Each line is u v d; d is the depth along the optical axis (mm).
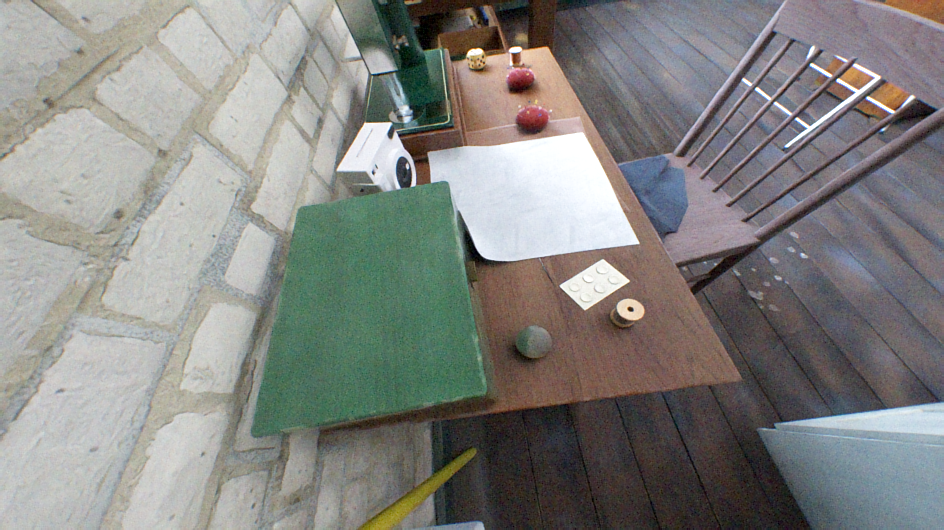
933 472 504
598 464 878
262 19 446
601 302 397
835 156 573
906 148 484
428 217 341
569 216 480
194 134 303
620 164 926
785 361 976
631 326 376
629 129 1696
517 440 930
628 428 919
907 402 885
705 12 2398
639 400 957
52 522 169
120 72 246
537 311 399
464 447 934
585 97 1913
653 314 381
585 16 2583
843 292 1079
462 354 252
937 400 883
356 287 299
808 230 1231
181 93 294
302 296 299
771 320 1051
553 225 473
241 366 302
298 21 547
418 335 265
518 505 845
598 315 388
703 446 876
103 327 207
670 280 404
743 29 2188
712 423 904
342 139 638
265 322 345
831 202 1294
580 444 909
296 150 463
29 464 165
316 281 307
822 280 1111
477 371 243
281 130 438
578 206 489
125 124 243
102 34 237
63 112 206
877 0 2226
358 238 334
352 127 693
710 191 832
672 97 1822
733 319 1066
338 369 255
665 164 887
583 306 395
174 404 238
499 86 722
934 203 1241
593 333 375
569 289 410
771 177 1403
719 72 1918
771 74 1849
